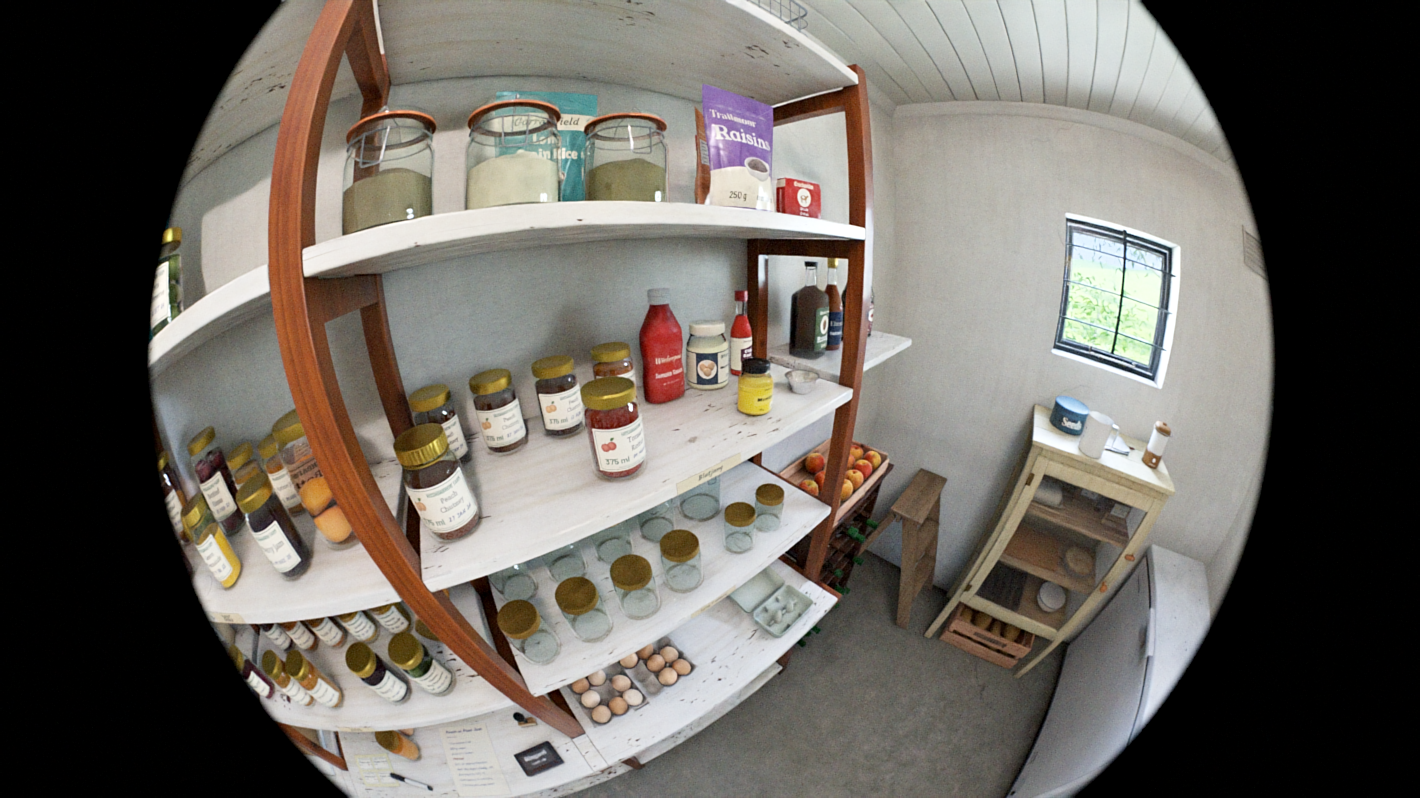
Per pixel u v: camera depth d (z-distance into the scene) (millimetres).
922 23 502
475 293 469
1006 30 361
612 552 655
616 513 362
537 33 279
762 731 883
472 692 286
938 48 597
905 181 1274
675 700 542
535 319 549
